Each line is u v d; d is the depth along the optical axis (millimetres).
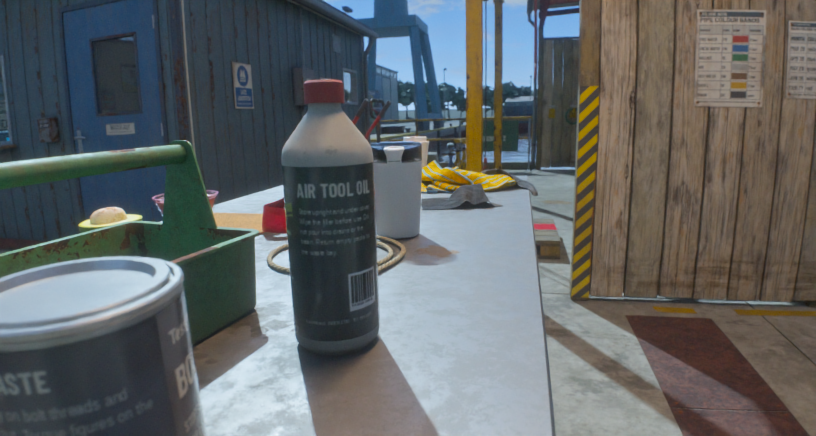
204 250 441
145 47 3428
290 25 5062
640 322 2420
